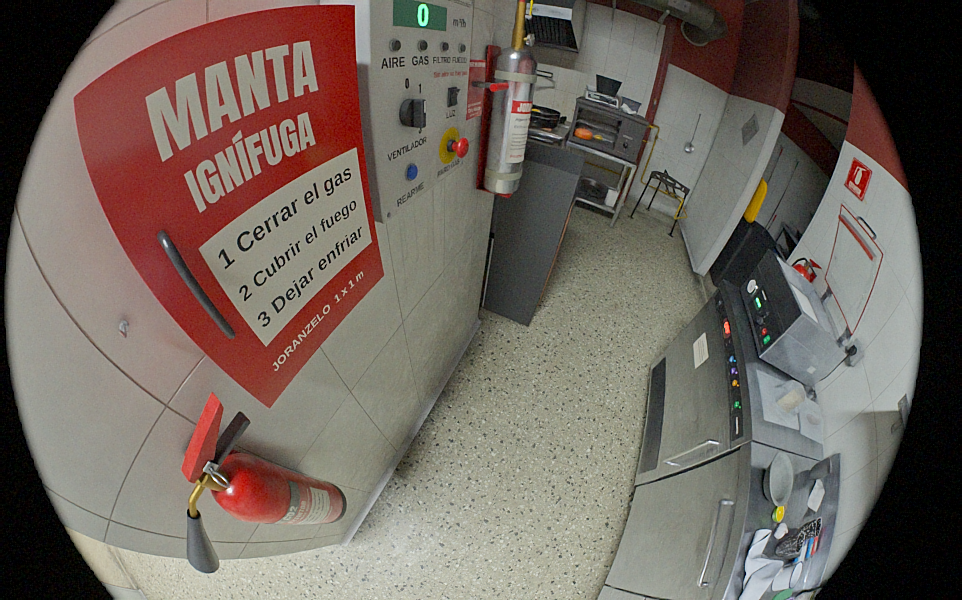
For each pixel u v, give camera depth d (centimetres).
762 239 162.7
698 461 67.6
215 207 14.6
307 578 73.5
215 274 16.5
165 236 10.5
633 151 209.7
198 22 7.6
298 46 13.5
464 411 142.5
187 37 5.3
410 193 42.9
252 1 10.8
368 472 95.9
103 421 9.8
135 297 14.8
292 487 32.8
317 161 22.1
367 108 27.2
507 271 157.7
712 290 221.3
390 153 34.2
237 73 10.7
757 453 42.8
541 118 210.9
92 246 8.4
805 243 77.9
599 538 95.4
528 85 61.9
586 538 96.3
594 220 279.6
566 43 196.2
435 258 85.3
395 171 37.0
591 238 255.3
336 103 20.5
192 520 15.7
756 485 36.4
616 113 191.8
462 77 40.2
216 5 7.7
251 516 22.8
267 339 24.1
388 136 32.2
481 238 123.3
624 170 274.7
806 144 120.2
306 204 23.2
